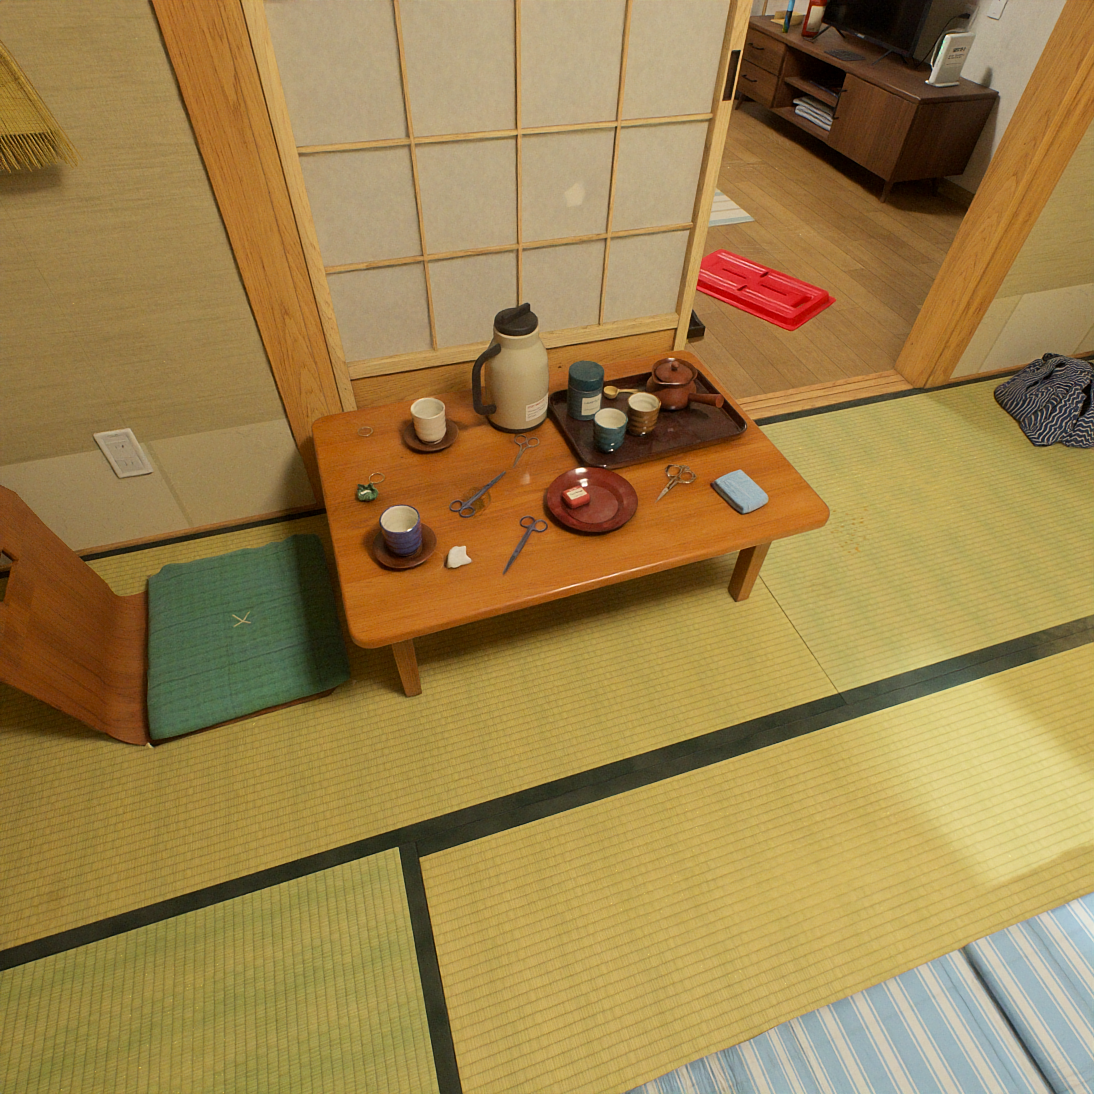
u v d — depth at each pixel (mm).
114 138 1049
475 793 1226
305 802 1209
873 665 1426
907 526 1702
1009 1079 943
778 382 2109
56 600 1238
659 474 1322
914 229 2888
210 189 1138
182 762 1253
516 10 1118
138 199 1116
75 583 1314
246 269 1235
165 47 991
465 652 1426
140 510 1551
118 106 1023
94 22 949
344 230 1294
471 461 1336
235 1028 987
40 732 1287
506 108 1229
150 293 1226
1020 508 1754
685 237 1531
